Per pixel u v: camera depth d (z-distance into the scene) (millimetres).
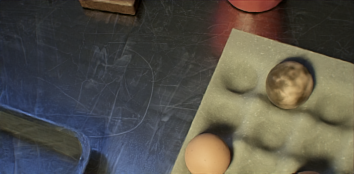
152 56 521
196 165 408
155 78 509
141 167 467
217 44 521
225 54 484
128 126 487
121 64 520
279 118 455
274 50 481
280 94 430
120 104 499
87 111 499
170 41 528
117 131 486
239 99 466
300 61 473
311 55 475
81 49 533
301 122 440
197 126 454
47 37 544
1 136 494
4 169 478
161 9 548
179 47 524
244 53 482
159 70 513
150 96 500
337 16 523
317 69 468
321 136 446
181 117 487
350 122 447
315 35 515
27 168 476
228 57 485
